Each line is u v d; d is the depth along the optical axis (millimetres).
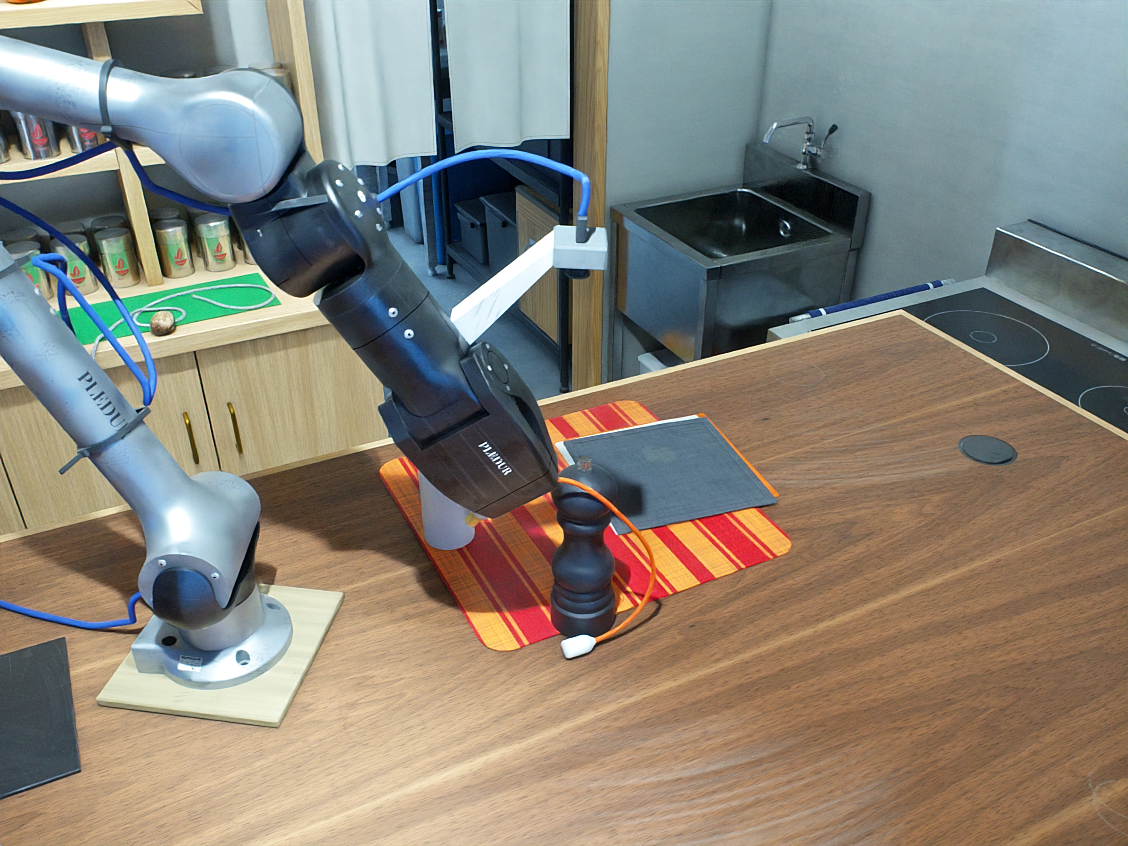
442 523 927
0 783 718
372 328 650
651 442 1097
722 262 2228
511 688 800
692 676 812
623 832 689
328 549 947
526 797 713
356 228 614
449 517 924
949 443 1107
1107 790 720
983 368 1253
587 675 812
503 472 714
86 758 741
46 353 664
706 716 777
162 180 2126
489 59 2238
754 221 2653
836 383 1220
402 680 807
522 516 989
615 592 895
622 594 893
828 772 732
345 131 2138
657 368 2712
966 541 961
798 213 2493
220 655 790
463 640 846
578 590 818
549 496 1018
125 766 735
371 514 994
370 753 745
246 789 718
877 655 832
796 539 962
